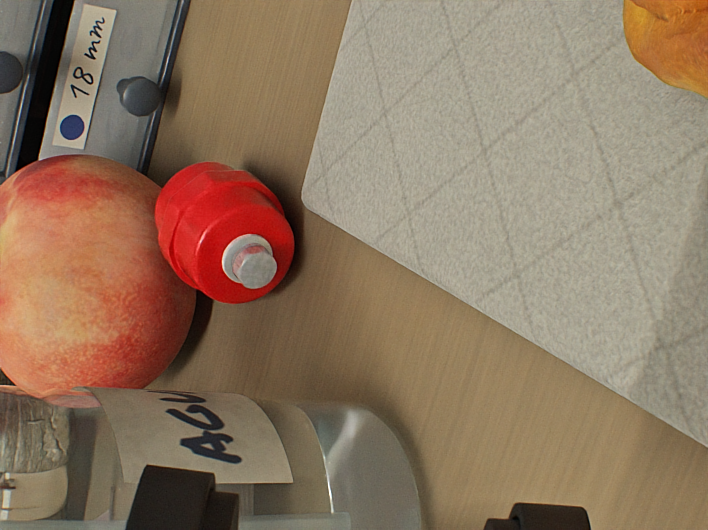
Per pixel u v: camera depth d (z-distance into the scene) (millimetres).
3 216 344
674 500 192
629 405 205
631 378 190
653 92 192
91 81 412
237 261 303
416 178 255
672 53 147
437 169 248
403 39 265
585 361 201
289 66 341
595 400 213
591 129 206
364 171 275
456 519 246
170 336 353
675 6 145
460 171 240
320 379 305
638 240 193
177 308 352
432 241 247
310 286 315
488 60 236
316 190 294
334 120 290
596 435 212
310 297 314
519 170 223
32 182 346
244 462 229
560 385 222
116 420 221
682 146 185
